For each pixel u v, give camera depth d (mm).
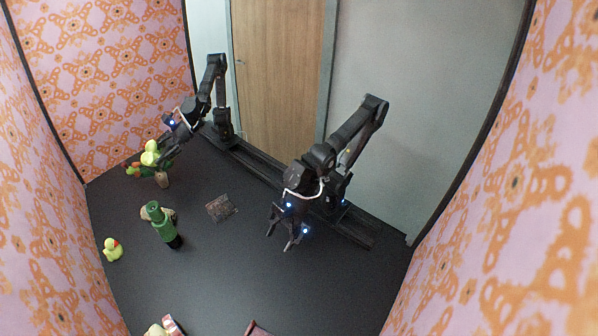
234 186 902
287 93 1441
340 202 801
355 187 1467
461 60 712
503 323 111
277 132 1710
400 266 645
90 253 495
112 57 736
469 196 378
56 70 527
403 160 1131
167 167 821
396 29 833
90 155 805
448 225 441
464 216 359
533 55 212
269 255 671
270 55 1371
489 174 309
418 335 266
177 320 473
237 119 1997
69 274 302
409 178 1154
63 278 269
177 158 1026
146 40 843
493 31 565
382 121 676
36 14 359
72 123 675
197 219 756
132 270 557
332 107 1285
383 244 714
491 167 310
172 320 415
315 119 1392
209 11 1571
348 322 513
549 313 70
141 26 787
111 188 823
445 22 681
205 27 1710
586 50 87
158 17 836
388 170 1228
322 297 571
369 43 950
